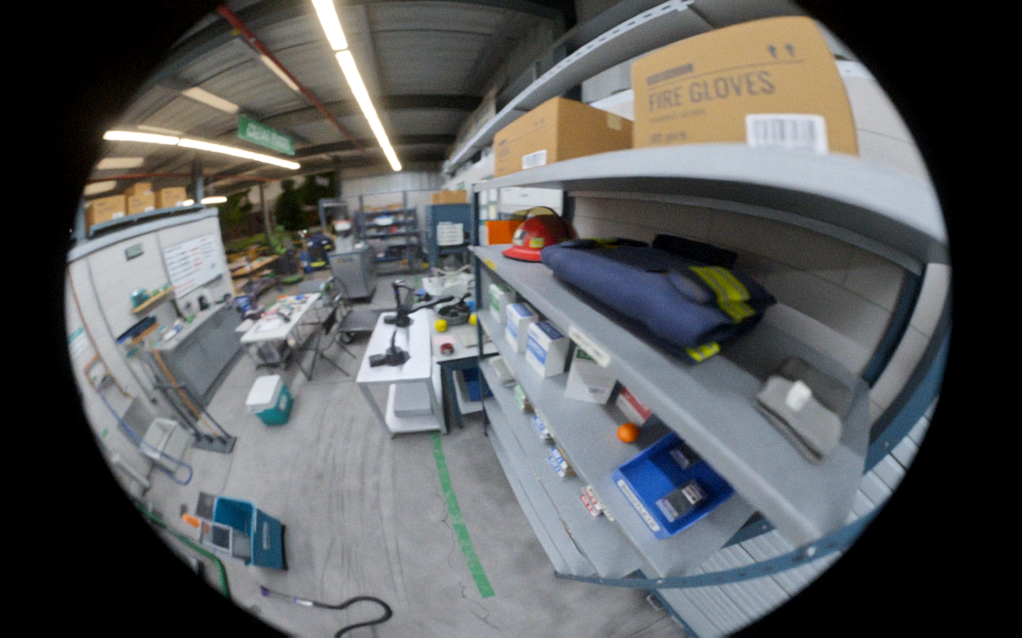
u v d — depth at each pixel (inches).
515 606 17.93
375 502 42.89
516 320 33.83
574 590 21.42
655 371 11.78
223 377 70.43
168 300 47.89
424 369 59.44
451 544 34.67
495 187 28.39
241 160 118.39
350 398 79.94
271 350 87.00
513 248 35.86
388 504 43.22
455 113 127.51
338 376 90.88
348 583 16.46
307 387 80.96
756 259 17.27
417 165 259.36
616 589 19.54
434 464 58.50
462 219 111.77
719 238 20.97
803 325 12.88
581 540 18.19
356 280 153.02
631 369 12.11
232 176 108.32
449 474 55.69
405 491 48.28
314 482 43.15
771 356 11.60
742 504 9.76
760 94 4.36
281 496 33.99
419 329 78.45
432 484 51.82
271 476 38.81
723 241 20.58
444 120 155.08
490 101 74.04
